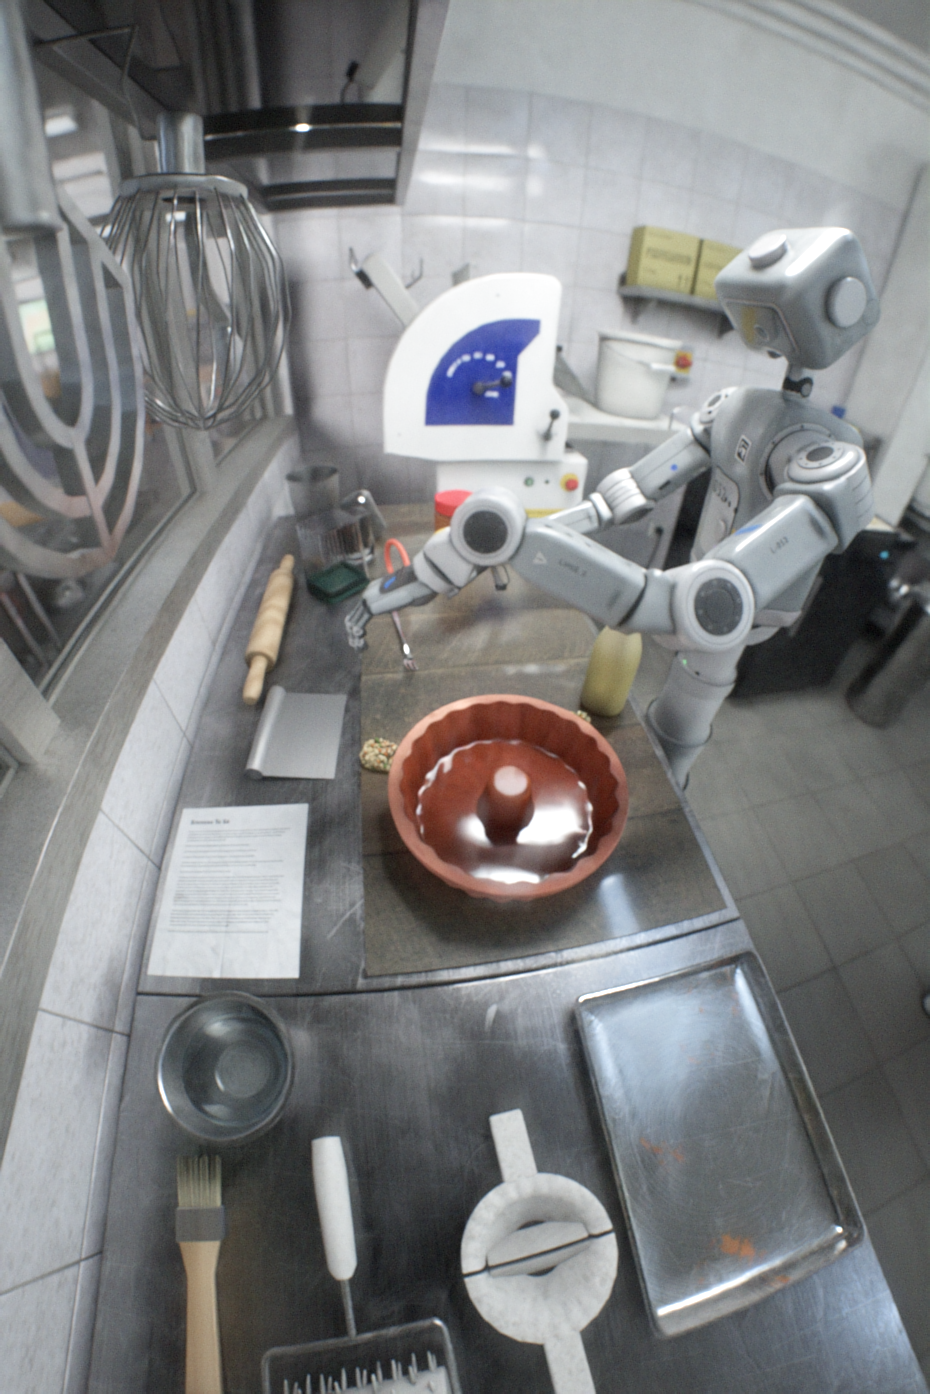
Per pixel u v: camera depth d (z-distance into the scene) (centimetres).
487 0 68.4
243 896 45.9
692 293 123.0
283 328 124.3
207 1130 26.4
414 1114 32.0
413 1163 29.1
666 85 84.9
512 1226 25.2
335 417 154.5
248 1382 16.3
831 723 177.0
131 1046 33.3
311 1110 31.6
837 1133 74.5
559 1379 16.6
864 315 32.1
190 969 39.5
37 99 10.6
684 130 94.1
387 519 112.2
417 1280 22.5
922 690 194.8
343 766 59.3
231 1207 25.1
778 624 58.6
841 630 155.5
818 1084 83.7
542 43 77.0
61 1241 19.3
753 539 36.4
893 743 168.1
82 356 21.1
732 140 95.4
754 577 36.6
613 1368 17.7
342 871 49.0
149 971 38.7
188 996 38.5
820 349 35.0
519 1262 22.6
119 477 29.7
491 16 71.4
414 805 52.5
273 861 49.2
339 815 54.1
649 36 75.1
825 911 118.2
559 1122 31.5
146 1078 31.5
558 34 75.3
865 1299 18.2
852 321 31.8
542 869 47.9
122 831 43.8
